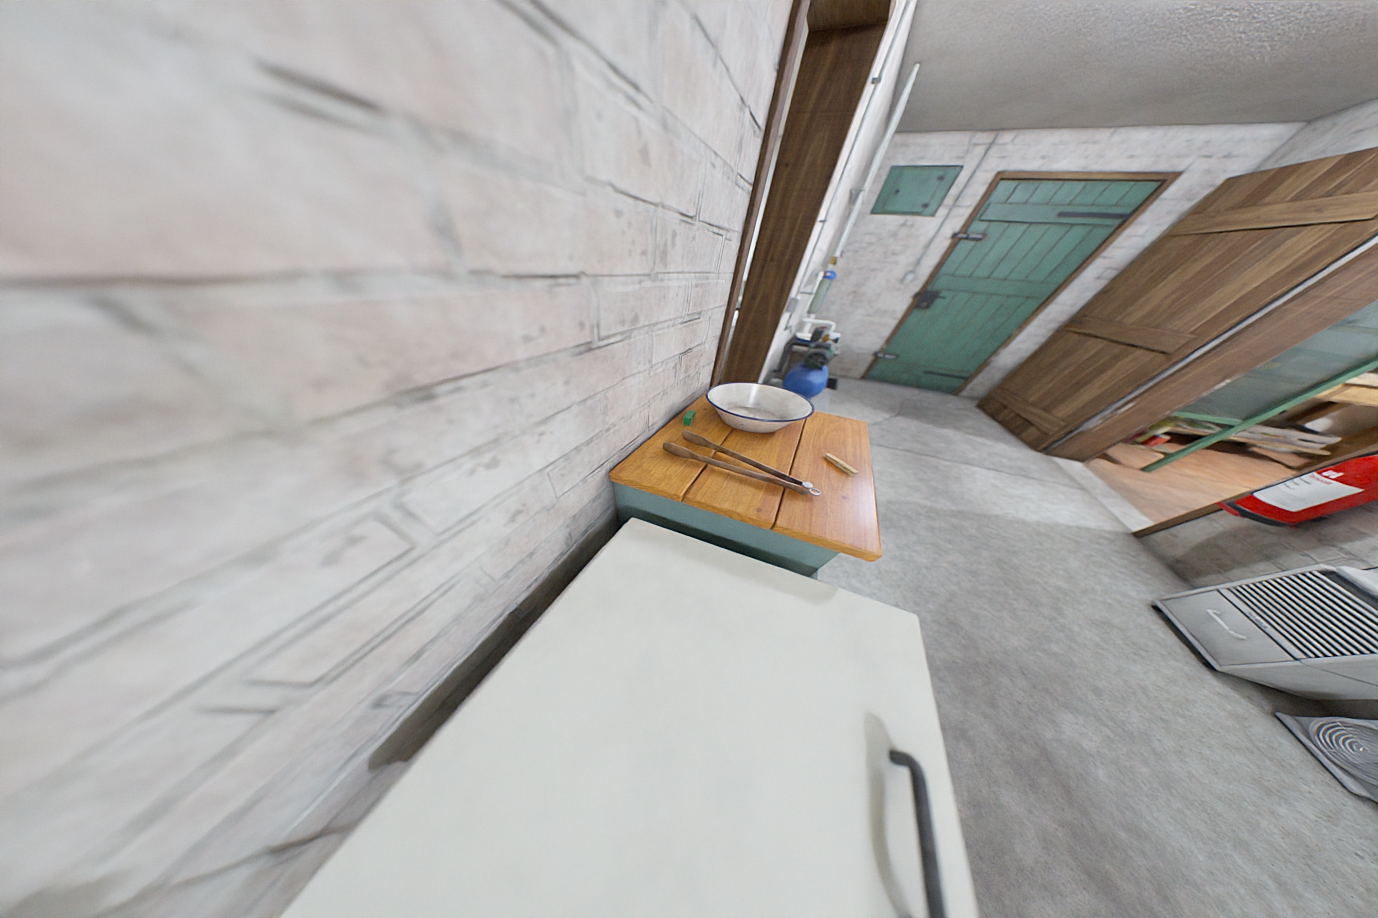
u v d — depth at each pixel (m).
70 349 0.098
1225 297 1.587
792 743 0.270
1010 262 2.462
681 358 0.583
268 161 0.116
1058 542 1.485
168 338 0.113
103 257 0.098
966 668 0.968
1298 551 1.112
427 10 0.134
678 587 0.390
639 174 0.284
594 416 0.395
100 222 0.095
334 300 0.147
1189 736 0.860
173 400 0.119
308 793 0.254
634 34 0.222
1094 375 2.071
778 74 0.433
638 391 0.476
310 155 0.124
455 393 0.220
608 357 0.367
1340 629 0.845
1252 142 1.773
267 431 0.146
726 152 0.405
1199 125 1.796
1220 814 0.733
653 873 0.208
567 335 0.291
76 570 0.116
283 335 0.136
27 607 0.111
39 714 0.123
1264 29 1.145
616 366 0.391
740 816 0.232
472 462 0.257
